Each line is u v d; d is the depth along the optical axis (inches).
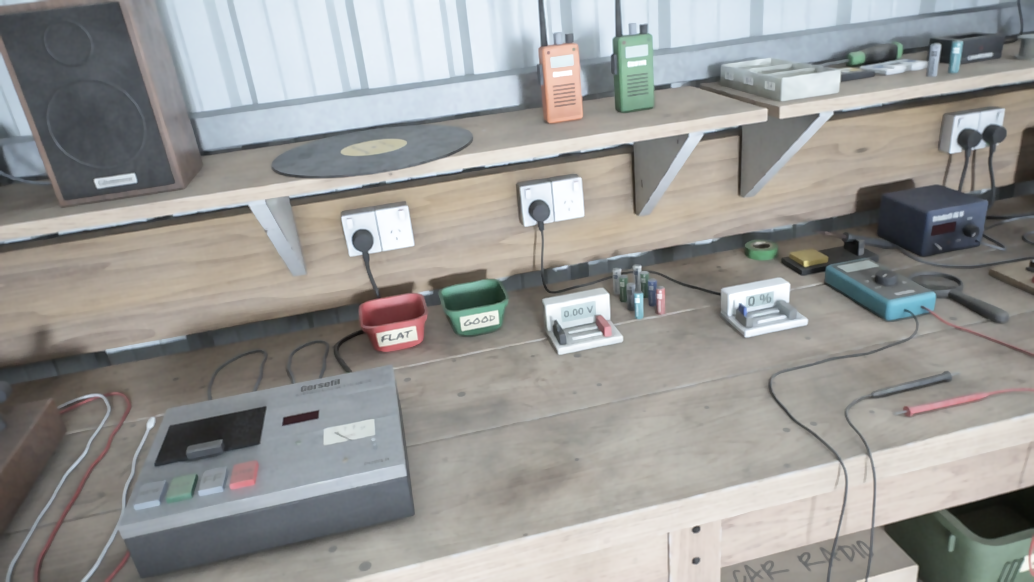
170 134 37.23
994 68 45.54
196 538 30.04
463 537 31.16
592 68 49.53
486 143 40.75
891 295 44.38
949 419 35.11
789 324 44.57
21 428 37.54
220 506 29.69
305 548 31.53
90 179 36.74
